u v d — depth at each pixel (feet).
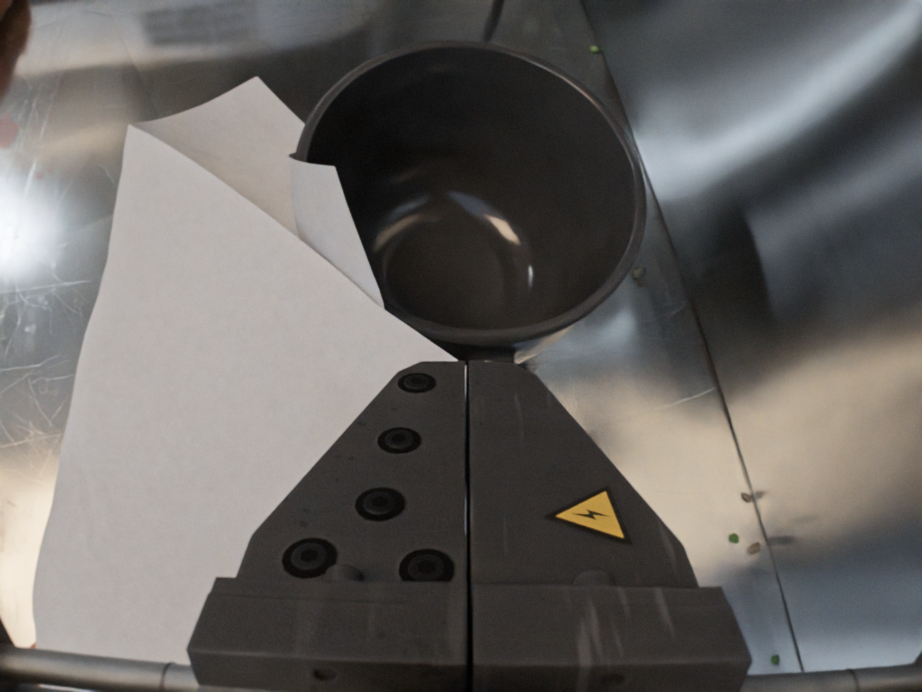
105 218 0.910
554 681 0.254
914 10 0.523
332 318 0.605
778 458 0.827
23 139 0.936
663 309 0.976
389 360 0.584
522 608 0.273
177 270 0.669
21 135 0.938
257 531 0.340
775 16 0.700
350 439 0.412
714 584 0.846
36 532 0.758
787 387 0.791
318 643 0.254
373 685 0.256
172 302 0.662
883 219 0.606
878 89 0.582
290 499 0.362
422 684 0.255
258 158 0.970
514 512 0.356
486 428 0.425
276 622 0.263
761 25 0.726
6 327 0.838
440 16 1.118
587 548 0.334
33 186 0.912
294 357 0.619
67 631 0.580
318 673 0.257
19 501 0.767
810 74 0.667
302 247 0.621
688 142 0.922
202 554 0.605
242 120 0.987
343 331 0.600
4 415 0.799
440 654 0.252
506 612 0.271
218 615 0.264
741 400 0.893
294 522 0.346
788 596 0.836
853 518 0.702
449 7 1.129
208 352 0.642
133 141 0.794
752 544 0.869
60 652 0.283
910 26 0.531
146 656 0.572
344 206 0.537
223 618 0.263
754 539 0.874
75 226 0.900
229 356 0.636
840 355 0.694
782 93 0.715
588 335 0.945
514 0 1.155
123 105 0.978
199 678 0.257
